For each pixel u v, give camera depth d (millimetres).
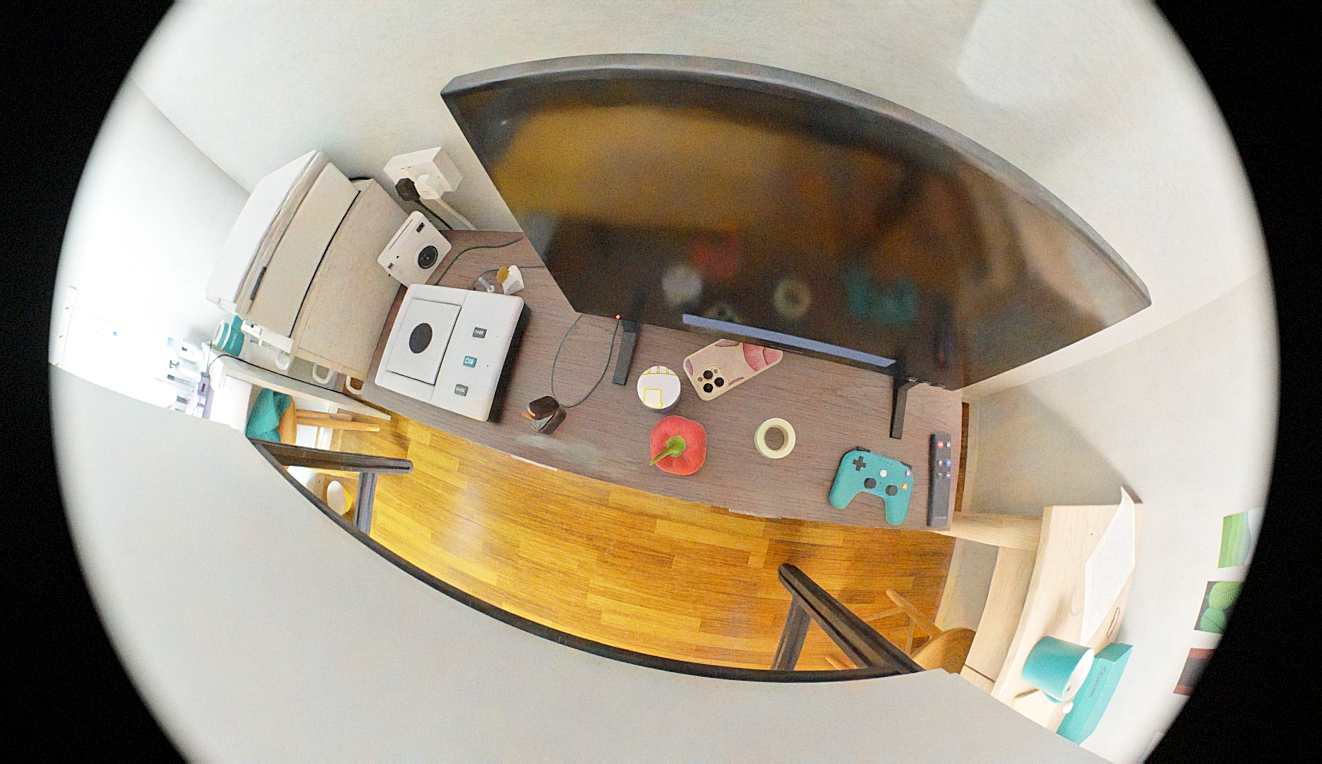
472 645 237
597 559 950
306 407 941
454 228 702
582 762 134
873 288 279
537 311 586
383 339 595
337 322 487
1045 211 118
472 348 515
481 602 351
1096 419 415
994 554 679
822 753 150
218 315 477
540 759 126
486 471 1029
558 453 523
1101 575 192
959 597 754
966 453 957
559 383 551
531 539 970
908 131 128
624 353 545
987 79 160
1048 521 250
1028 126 174
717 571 927
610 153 204
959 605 736
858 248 236
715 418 526
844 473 471
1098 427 404
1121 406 332
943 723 144
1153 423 219
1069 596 202
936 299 259
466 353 513
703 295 380
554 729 162
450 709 142
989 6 87
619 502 993
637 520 977
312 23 127
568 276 401
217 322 477
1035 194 114
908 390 520
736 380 529
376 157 447
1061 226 117
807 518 480
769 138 167
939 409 508
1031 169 218
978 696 163
